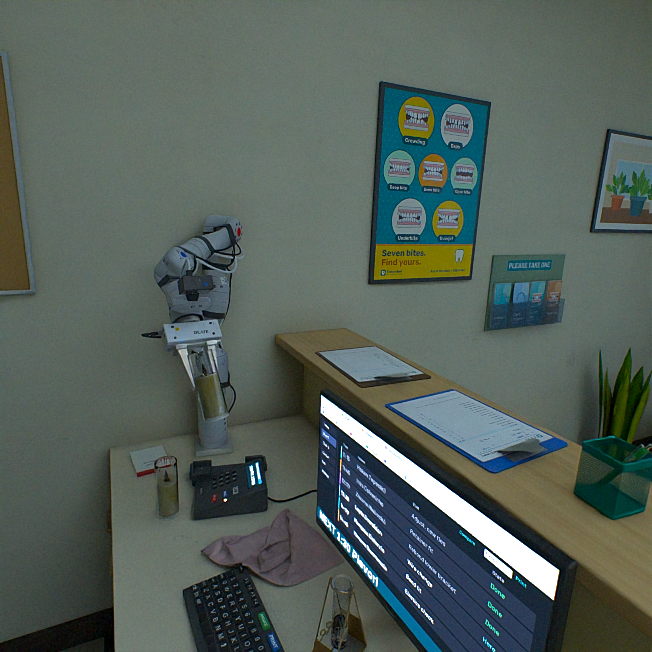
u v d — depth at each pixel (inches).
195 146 54.40
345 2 58.44
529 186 80.15
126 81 49.78
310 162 61.24
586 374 100.79
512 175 77.80
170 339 39.24
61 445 55.36
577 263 90.75
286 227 61.82
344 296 68.40
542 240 84.76
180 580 37.59
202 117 54.01
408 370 50.64
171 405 60.34
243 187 58.03
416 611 27.65
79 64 47.58
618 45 81.99
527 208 81.16
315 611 35.10
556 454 33.80
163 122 52.30
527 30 72.25
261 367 64.95
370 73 62.15
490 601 22.29
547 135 79.29
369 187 66.08
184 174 54.56
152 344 57.44
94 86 48.60
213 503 45.43
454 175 71.67
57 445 55.16
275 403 67.31
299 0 55.88
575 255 89.92
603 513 27.06
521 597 20.62
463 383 84.07
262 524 44.65
